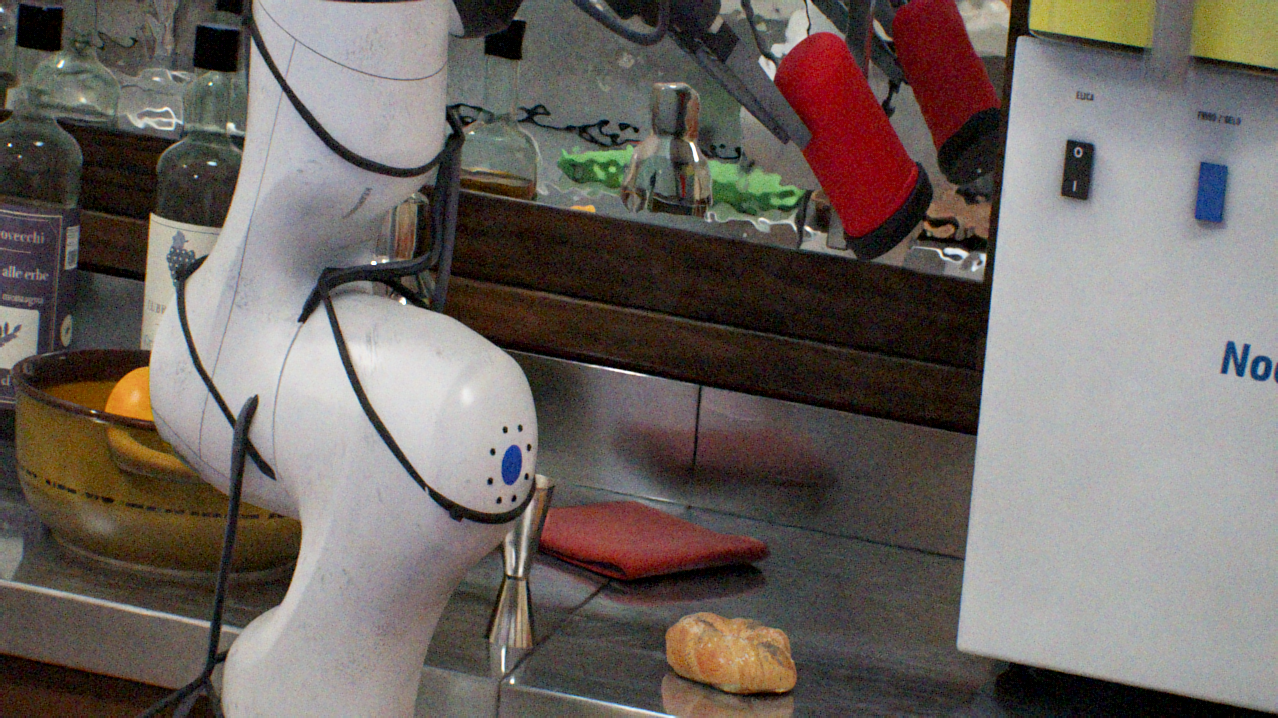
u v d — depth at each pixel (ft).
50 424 8.354
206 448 6.902
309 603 6.736
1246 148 8.058
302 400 6.725
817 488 9.744
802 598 9.018
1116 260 8.143
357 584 6.708
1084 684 8.593
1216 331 8.109
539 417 9.893
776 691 8.115
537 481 8.284
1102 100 8.118
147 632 8.084
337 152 6.627
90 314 10.148
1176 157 8.093
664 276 9.803
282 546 8.438
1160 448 8.159
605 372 9.842
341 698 6.785
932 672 8.504
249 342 6.803
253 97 6.737
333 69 6.615
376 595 6.717
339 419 6.669
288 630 6.765
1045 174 8.160
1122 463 8.181
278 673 6.789
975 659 8.676
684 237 9.781
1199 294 8.109
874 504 9.714
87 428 8.287
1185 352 8.128
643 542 9.126
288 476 6.772
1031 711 8.293
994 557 8.263
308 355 6.746
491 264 9.904
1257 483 8.119
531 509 8.172
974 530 8.267
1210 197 8.065
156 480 8.265
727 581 9.079
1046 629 8.252
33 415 8.407
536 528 8.197
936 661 8.607
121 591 8.197
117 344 10.139
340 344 6.689
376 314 6.757
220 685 8.058
